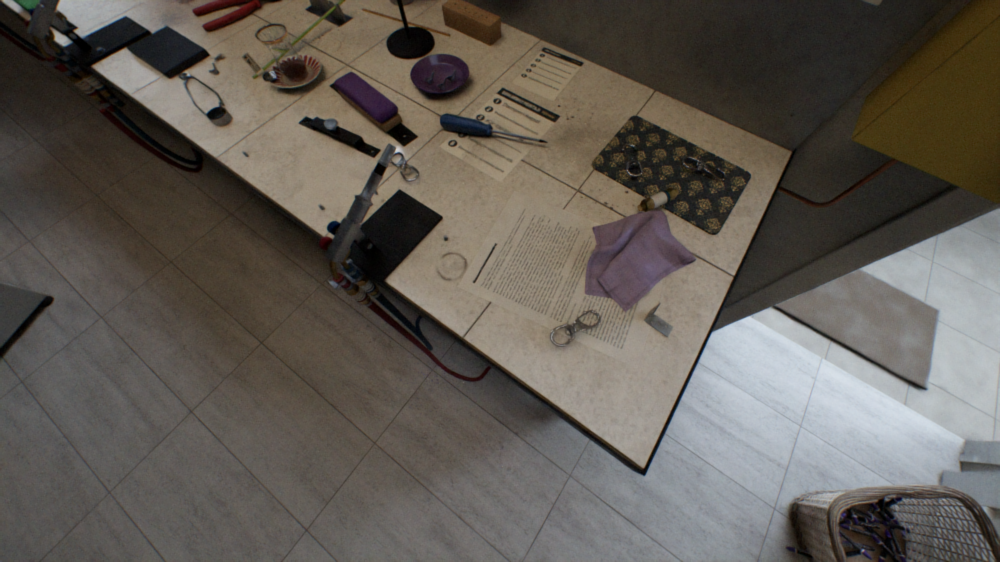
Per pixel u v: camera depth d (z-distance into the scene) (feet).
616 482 3.526
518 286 1.652
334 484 3.476
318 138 2.031
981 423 3.816
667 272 1.688
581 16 2.163
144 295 4.287
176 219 4.762
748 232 1.805
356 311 4.247
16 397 3.760
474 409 3.797
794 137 1.981
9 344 4.002
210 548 3.237
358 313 4.237
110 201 4.871
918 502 3.160
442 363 4.001
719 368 4.029
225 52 2.351
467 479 3.516
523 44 2.436
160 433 3.640
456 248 1.735
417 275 1.669
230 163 1.942
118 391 3.808
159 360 3.958
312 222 1.786
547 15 2.289
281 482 3.475
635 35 2.062
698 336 1.565
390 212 1.789
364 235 1.572
